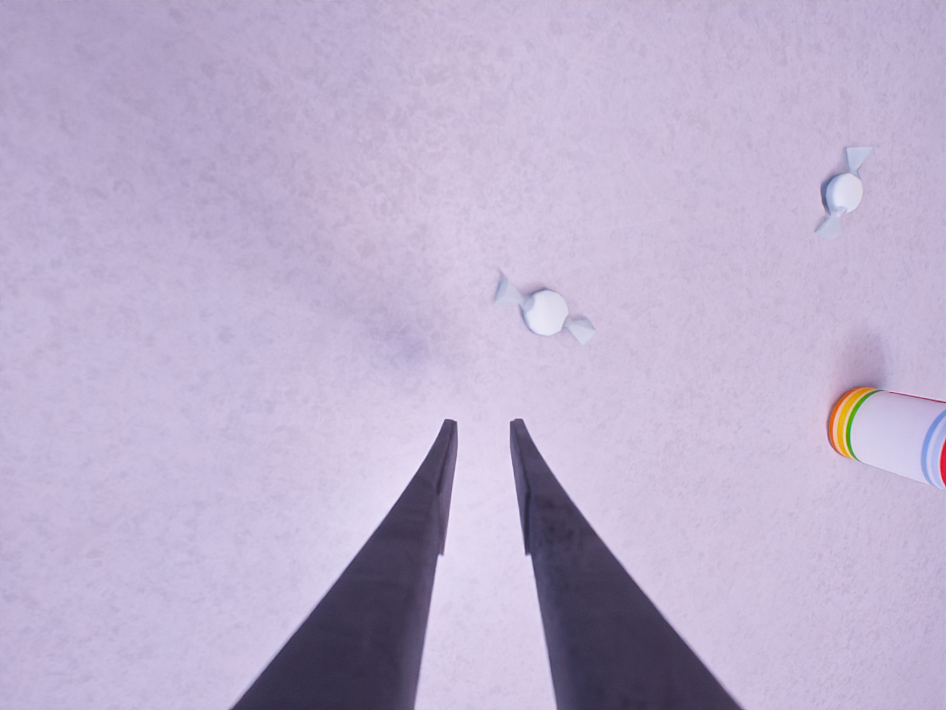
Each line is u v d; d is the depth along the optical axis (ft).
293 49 0.523
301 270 0.559
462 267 0.613
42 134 0.472
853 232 0.793
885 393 0.792
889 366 0.864
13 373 0.494
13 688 0.536
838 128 0.753
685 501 0.774
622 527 0.746
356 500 0.618
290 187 0.542
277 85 0.524
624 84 0.640
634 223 0.674
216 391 0.551
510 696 0.732
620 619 0.193
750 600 0.850
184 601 0.575
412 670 0.202
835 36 0.726
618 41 0.628
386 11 0.544
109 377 0.519
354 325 0.585
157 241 0.513
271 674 0.167
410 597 0.215
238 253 0.537
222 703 0.606
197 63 0.500
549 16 0.598
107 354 0.515
